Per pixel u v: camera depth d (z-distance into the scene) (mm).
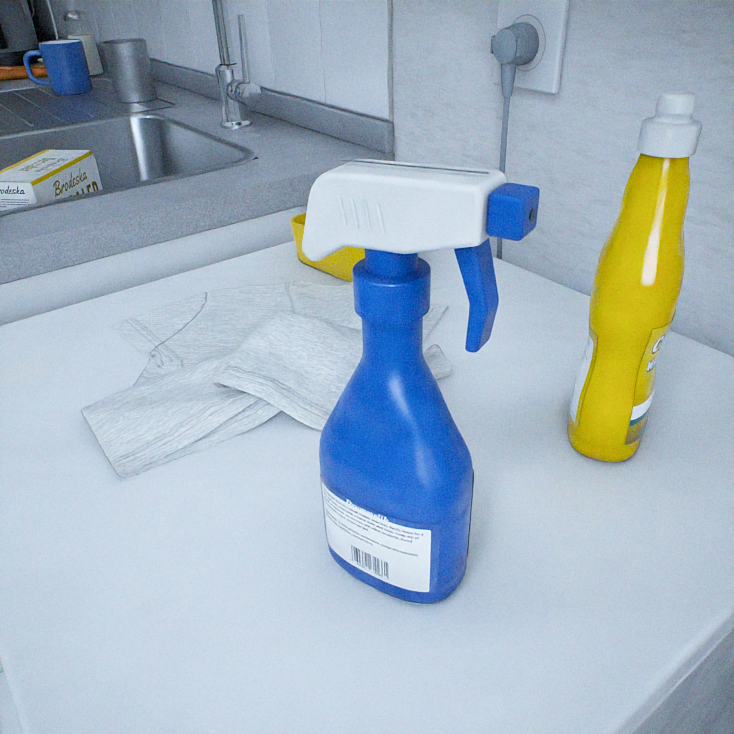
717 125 531
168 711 300
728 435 454
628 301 367
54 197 801
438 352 542
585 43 599
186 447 458
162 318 619
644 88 569
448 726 291
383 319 267
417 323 277
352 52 861
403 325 272
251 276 699
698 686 370
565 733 287
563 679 308
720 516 391
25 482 434
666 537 379
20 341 594
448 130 781
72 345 585
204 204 742
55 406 506
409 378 286
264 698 304
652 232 355
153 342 581
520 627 332
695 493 408
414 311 267
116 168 1139
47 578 366
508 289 655
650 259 358
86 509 411
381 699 302
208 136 978
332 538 354
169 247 743
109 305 650
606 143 618
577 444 435
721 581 352
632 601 343
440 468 296
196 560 374
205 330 597
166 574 366
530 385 512
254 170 824
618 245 367
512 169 722
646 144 349
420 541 314
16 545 388
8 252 640
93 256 692
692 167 560
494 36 631
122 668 319
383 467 301
